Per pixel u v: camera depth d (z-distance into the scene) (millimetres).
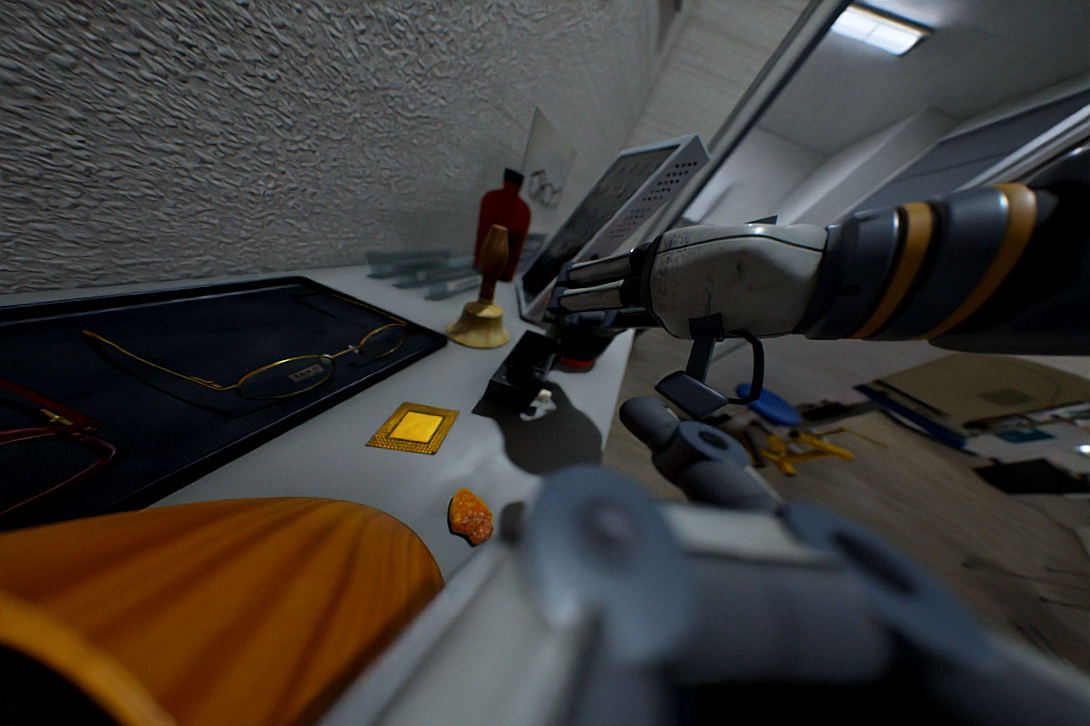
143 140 157
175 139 166
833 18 630
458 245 476
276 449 132
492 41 291
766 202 2961
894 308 64
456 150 343
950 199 58
